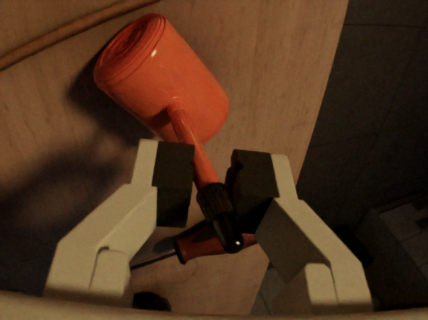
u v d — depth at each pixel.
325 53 0.139
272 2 0.114
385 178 1.918
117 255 0.053
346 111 1.325
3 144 0.118
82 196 0.154
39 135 0.122
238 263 0.269
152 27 0.086
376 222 2.095
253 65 0.132
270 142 0.171
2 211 0.143
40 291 0.206
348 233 2.137
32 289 0.201
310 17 0.123
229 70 0.130
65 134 0.126
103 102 0.122
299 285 0.058
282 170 0.076
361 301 0.054
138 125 0.135
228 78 0.133
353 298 0.054
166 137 0.110
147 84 0.088
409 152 1.791
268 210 0.073
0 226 0.149
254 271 0.295
